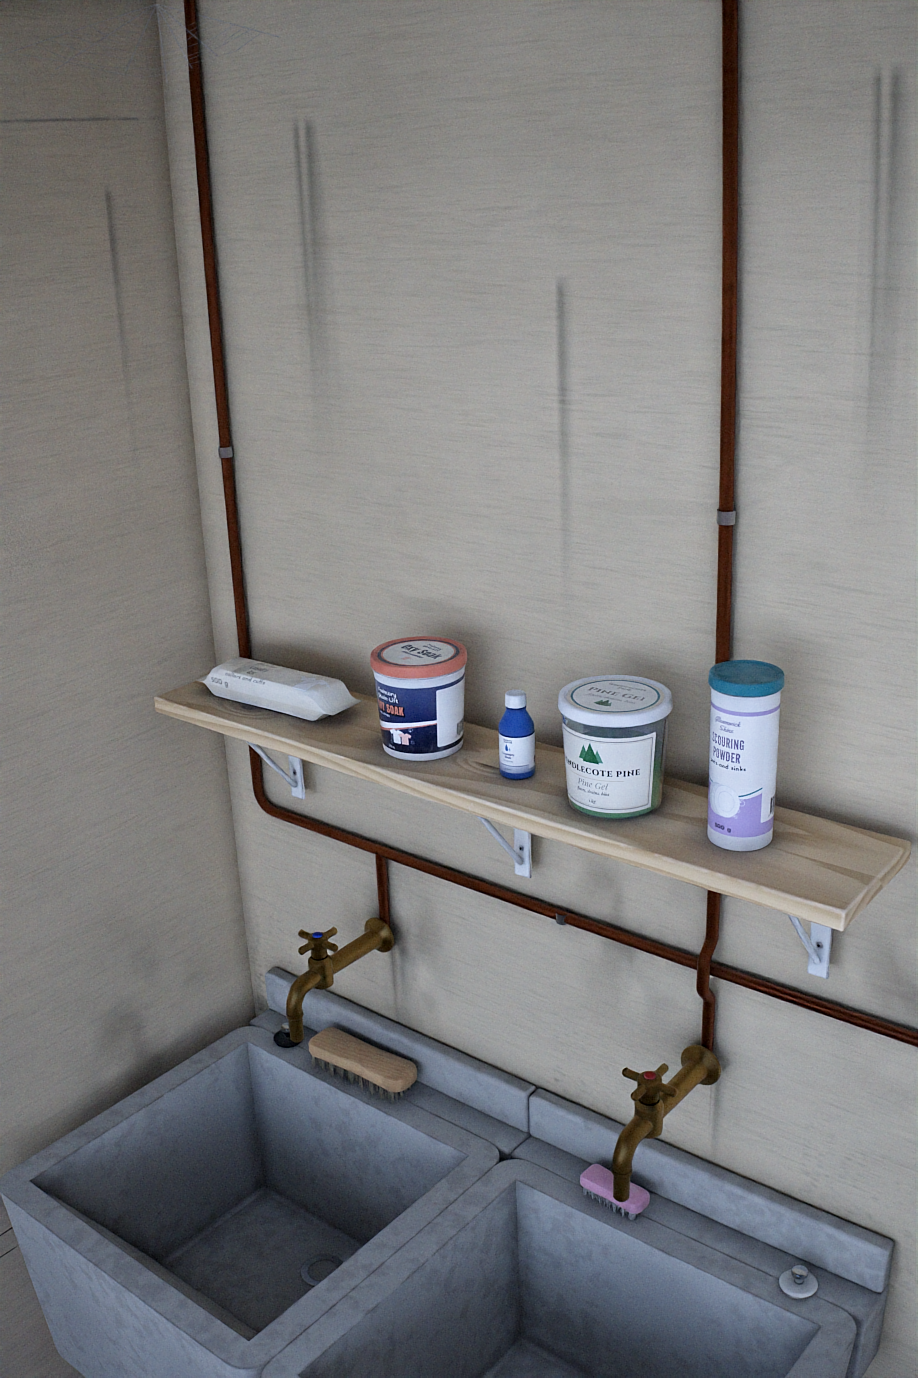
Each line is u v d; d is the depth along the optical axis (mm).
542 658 1585
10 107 1551
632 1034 1666
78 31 1600
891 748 1324
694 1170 1627
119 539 1811
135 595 1851
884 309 1198
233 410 1808
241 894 2127
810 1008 1455
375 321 1599
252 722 1685
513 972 1773
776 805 1432
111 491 1785
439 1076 1891
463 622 1649
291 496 1783
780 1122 1552
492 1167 1751
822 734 1371
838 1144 1505
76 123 1627
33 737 1760
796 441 1295
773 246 1250
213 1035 2134
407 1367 1594
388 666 1512
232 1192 2060
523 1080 1823
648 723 1341
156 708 1789
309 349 1683
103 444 1760
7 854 1760
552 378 1460
